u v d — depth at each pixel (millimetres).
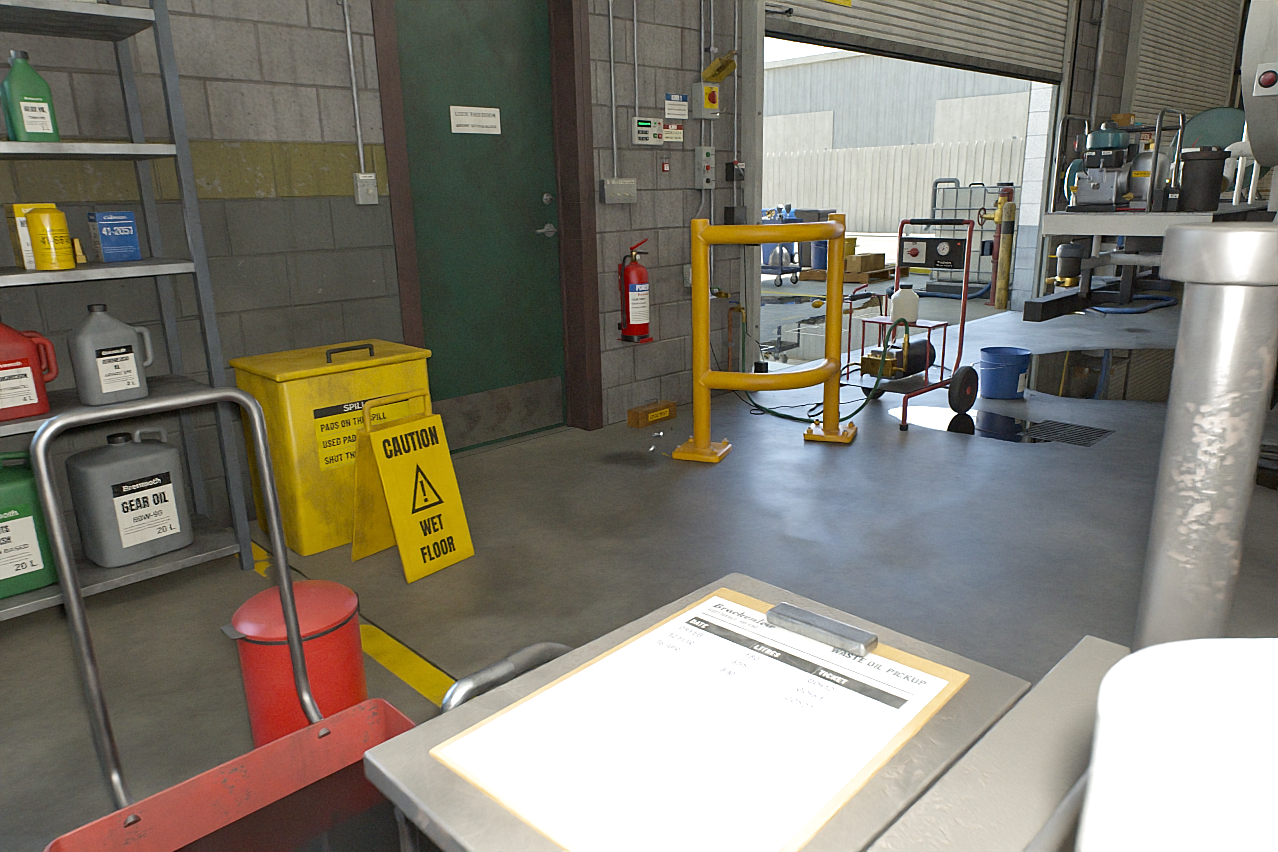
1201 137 5505
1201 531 513
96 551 2685
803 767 528
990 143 19010
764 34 4743
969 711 588
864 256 10954
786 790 509
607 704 598
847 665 640
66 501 2888
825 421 4253
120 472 2645
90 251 2807
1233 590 526
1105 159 4302
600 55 4112
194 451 3094
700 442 3992
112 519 2653
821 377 3903
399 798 531
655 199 4530
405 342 3643
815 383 3891
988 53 6645
